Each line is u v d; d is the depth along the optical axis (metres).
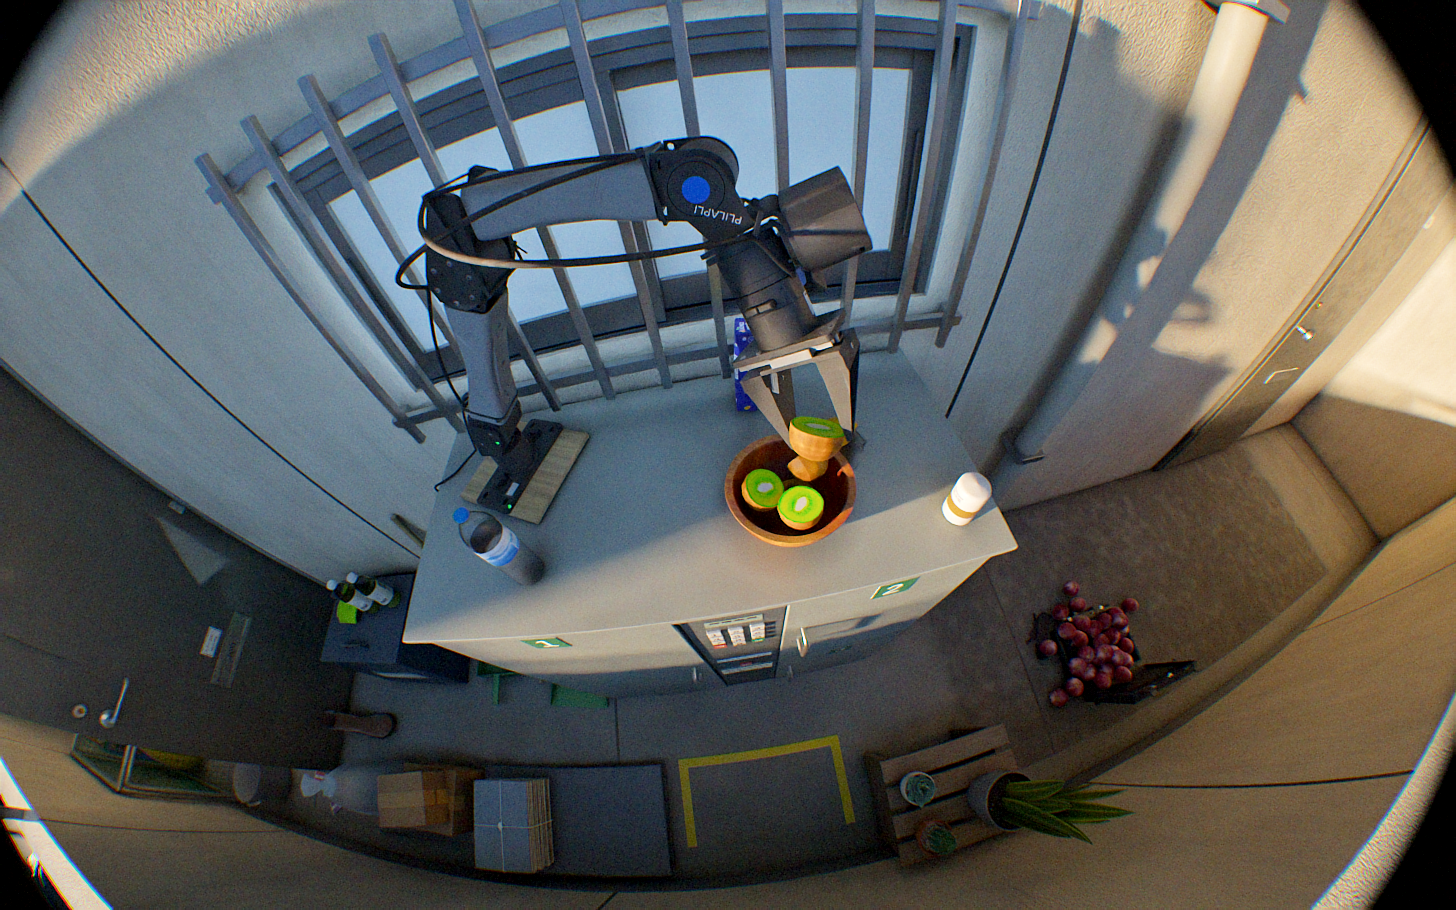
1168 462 1.421
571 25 0.273
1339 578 0.857
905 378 0.688
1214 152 0.308
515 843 0.872
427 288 0.334
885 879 0.699
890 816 0.847
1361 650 0.363
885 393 0.672
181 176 0.267
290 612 1.170
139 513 0.650
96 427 0.491
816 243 0.287
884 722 1.156
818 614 0.590
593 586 0.528
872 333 0.668
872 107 0.457
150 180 0.245
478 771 1.114
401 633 1.116
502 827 0.898
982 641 1.250
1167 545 1.273
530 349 0.602
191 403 0.553
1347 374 0.987
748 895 0.765
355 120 0.320
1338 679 0.364
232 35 0.181
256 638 0.991
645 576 0.529
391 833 1.001
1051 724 1.021
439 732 1.260
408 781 0.897
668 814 1.057
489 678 1.390
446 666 1.290
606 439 0.687
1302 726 0.348
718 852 0.977
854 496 0.490
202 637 0.785
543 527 0.595
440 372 0.688
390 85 0.272
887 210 0.594
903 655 1.279
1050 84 0.355
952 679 1.195
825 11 0.314
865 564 0.499
